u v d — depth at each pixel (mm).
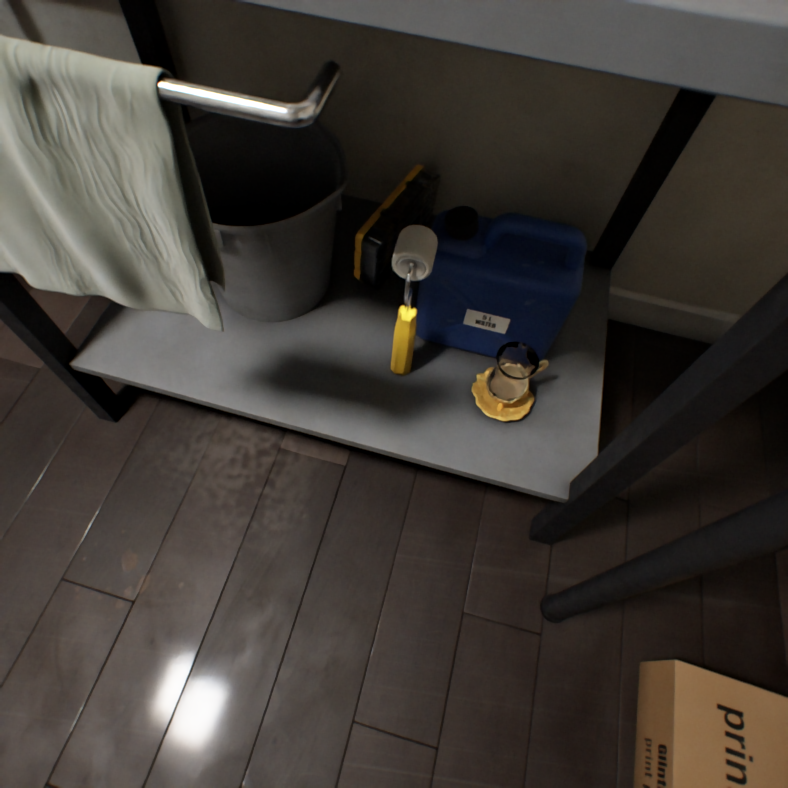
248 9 895
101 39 1018
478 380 906
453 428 872
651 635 932
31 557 949
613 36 244
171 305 466
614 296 1209
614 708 874
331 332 955
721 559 486
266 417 866
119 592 928
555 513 870
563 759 836
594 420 891
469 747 838
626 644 923
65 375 924
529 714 864
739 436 1135
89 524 983
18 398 1103
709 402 504
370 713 855
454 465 840
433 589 954
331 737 837
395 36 869
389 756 828
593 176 987
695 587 975
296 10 272
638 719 861
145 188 337
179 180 327
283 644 899
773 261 1037
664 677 821
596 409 901
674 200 984
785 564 1004
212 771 808
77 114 304
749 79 244
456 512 1026
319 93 275
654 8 231
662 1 229
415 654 900
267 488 1032
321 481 1044
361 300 994
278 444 1079
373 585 953
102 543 967
